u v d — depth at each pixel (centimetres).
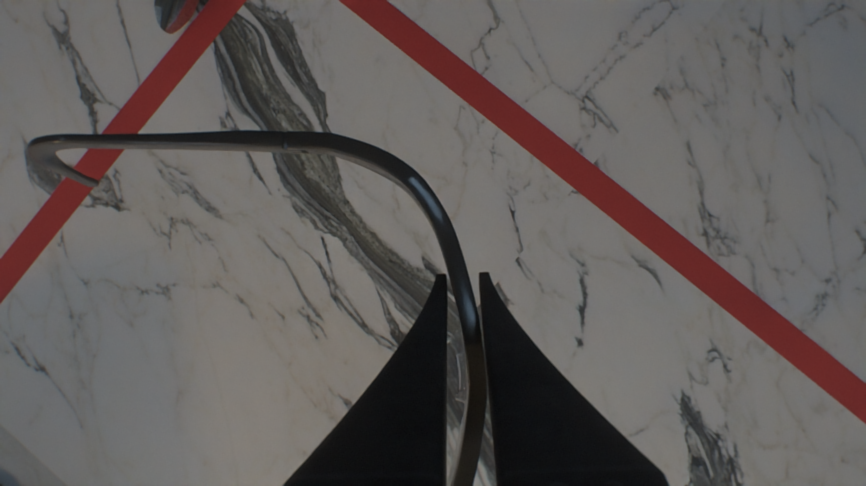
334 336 36.3
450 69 37.0
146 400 36.5
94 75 37.9
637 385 35.4
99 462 36.4
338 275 36.5
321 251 36.6
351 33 37.4
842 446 34.8
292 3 37.6
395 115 36.9
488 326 16.8
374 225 36.6
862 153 35.7
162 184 37.3
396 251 36.5
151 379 36.6
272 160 37.1
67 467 36.5
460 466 17.8
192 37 37.7
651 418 35.3
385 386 14.2
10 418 36.8
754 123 36.0
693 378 35.3
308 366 36.3
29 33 38.2
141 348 36.7
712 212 35.8
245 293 36.7
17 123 37.9
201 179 37.2
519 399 13.4
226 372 36.4
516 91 36.7
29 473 36.6
